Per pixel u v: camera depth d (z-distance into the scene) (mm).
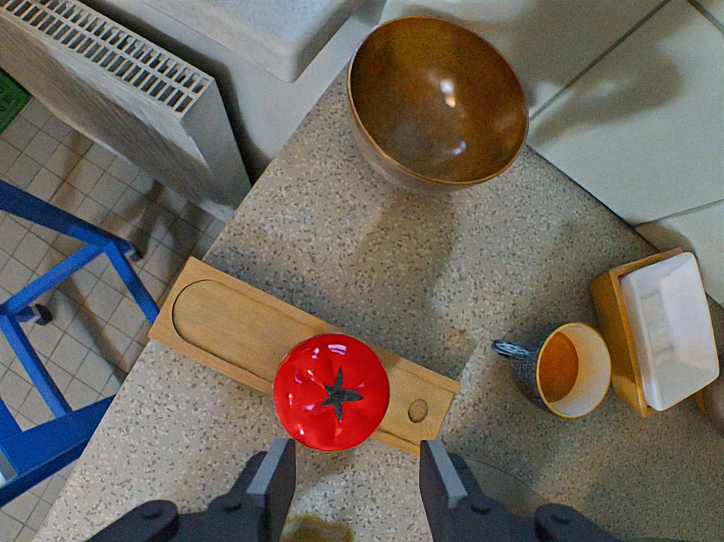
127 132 615
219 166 567
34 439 284
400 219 257
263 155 651
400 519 230
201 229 1090
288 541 214
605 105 212
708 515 283
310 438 161
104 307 1004
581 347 236
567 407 222
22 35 394
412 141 253
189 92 399
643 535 266
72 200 1020
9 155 993
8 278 952
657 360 261
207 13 162
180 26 391
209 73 466
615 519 262
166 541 68
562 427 262
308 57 182
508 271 269
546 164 290
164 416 211
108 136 744
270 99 451
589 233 290
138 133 561
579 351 238
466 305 259
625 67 182
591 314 280
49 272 803
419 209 261
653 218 272
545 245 279
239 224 235
